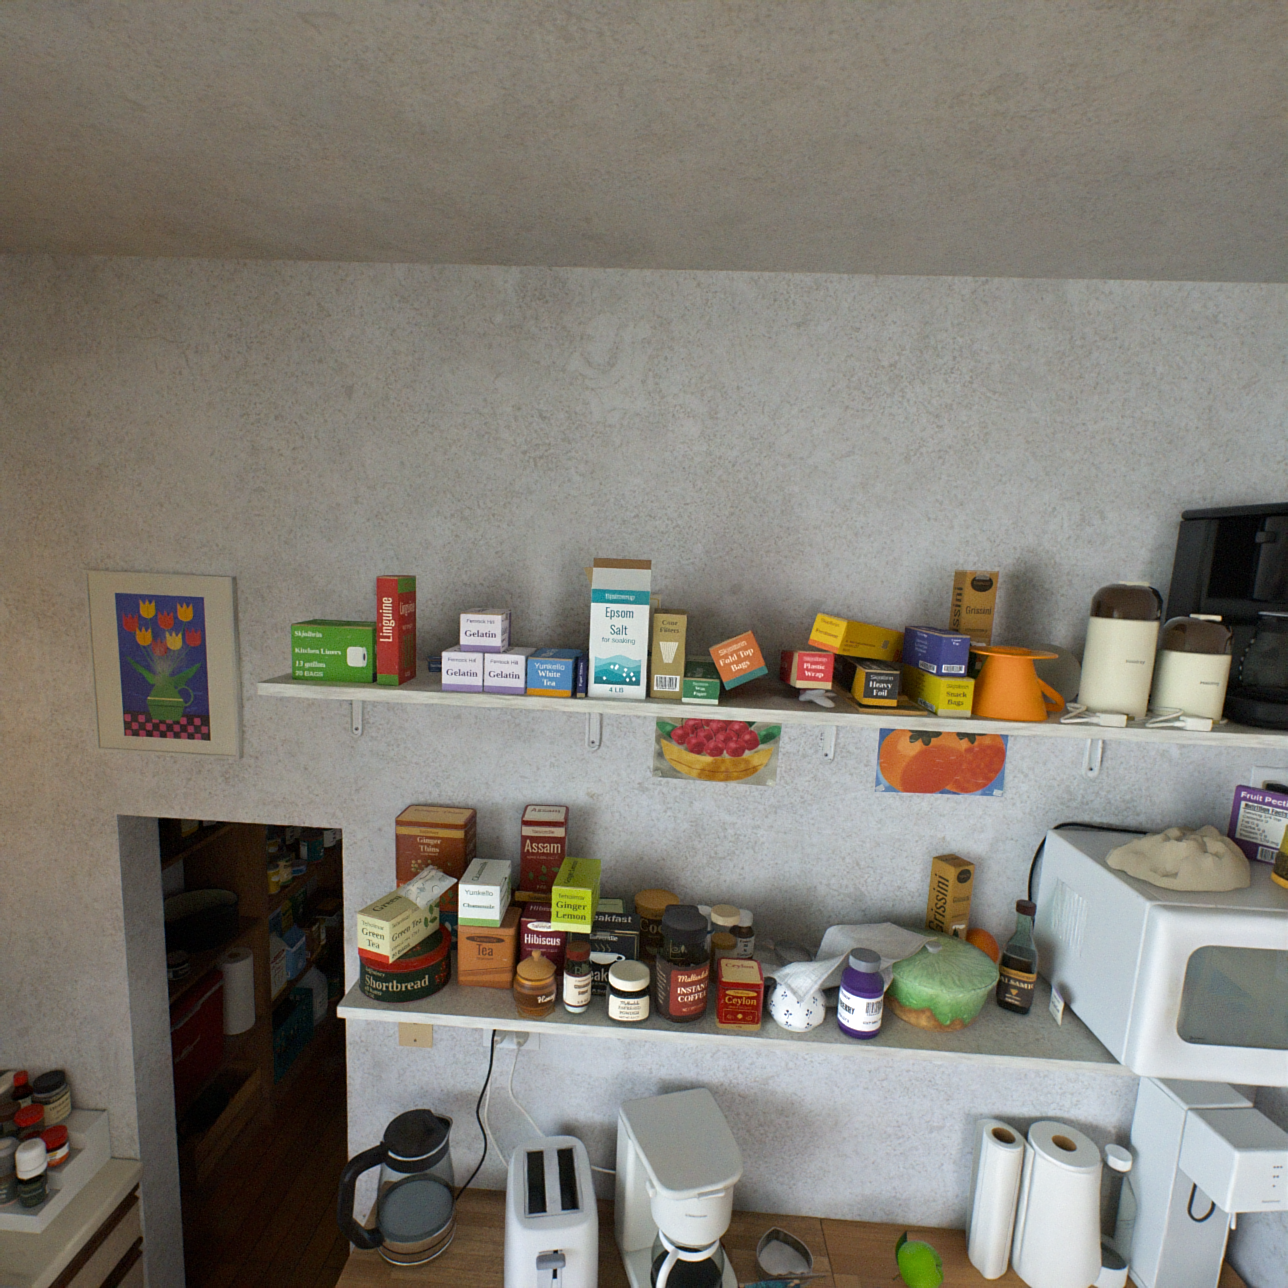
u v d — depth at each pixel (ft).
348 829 4.915
